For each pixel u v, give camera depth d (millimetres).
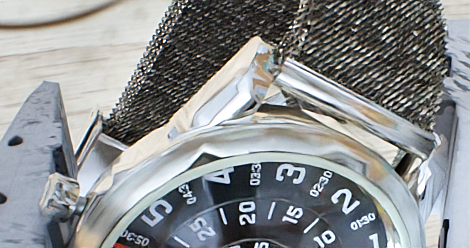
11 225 87
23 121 100
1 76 192
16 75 194
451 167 105
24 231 86
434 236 323
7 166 94
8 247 84
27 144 96
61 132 98
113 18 194
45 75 198
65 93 204
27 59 192
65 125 108
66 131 109
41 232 86
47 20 185
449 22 116
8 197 90
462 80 105
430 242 325
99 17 193
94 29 194
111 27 196
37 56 192
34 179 92
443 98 102
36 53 192
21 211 88
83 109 210
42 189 91
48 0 183
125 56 204
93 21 193
